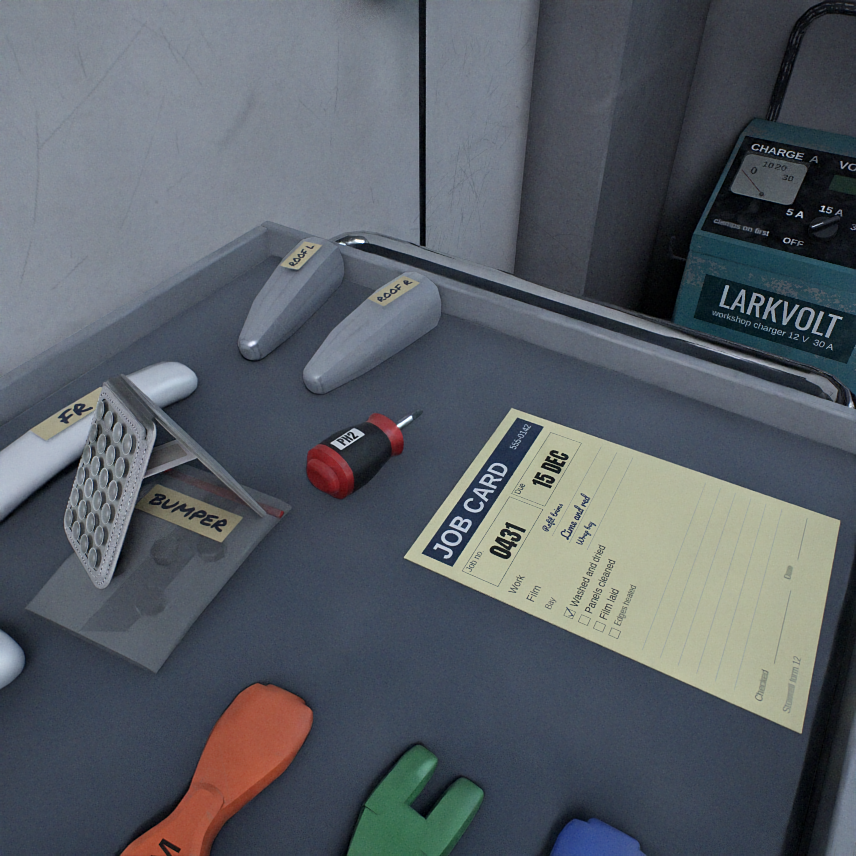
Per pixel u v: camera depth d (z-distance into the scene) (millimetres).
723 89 1506
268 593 405
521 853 310
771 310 1293
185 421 509
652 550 429
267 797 326
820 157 1285
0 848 310
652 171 1509
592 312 618
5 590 405
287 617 394
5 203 544
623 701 361
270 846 311
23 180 549
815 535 438
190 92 649
